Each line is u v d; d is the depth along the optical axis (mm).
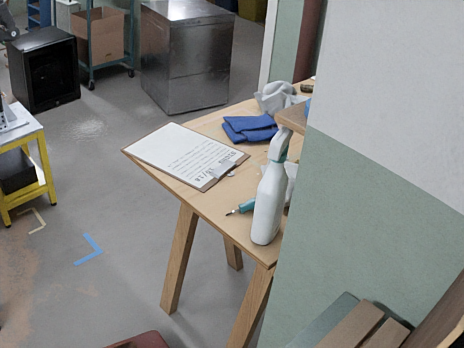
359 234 667
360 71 552
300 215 754
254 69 3738
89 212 2086
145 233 2007
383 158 580
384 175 589
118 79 3377
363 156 605
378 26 501
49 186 2013
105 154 2503
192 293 1748
